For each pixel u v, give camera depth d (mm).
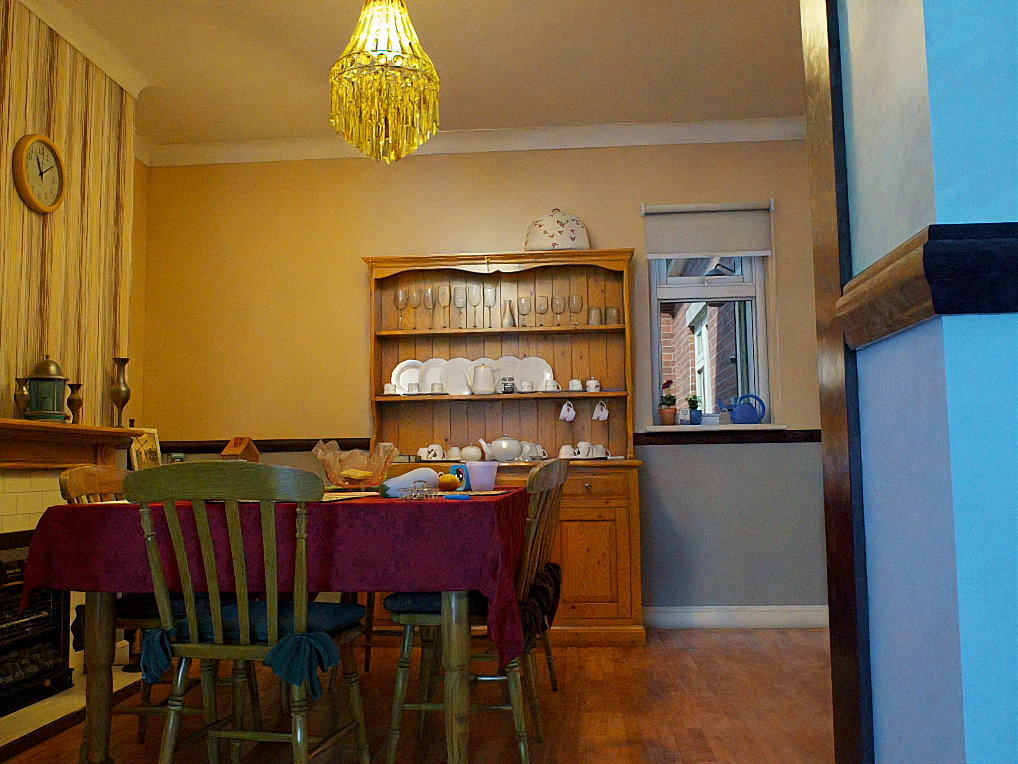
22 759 2586
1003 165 649
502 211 4803
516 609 2035
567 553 4175
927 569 681
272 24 3596
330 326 4820
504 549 2032
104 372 3747
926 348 674
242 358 4841
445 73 4076
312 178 4898
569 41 3785
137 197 4848
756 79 4185
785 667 3632
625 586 4138
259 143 4877
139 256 4858
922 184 674
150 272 4922
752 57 3956
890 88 736
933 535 668
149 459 4398
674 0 3459
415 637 4176
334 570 2093
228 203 4922
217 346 4858
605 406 4516
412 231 4830
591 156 4792
